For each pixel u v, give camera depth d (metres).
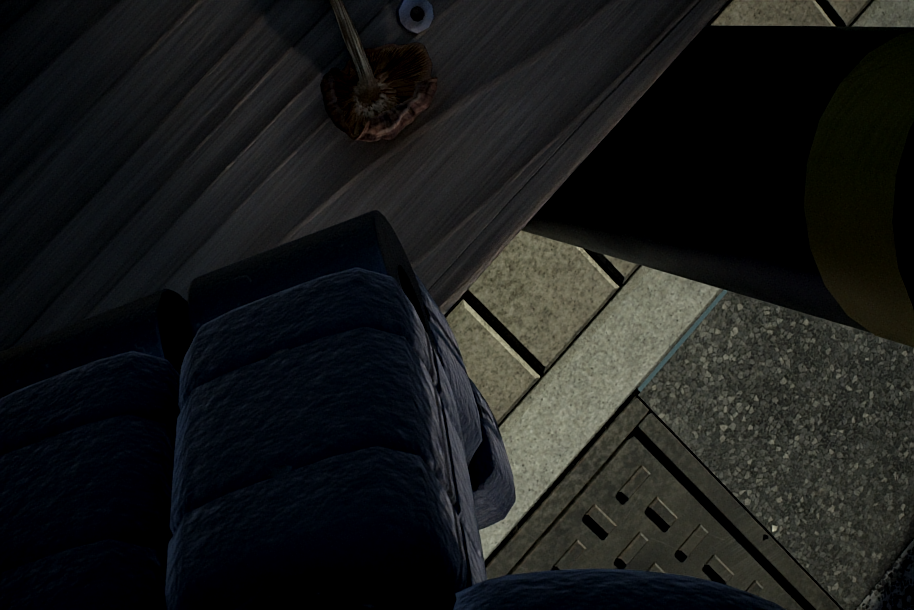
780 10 1.319
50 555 0.106
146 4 0.298
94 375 0.122
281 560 0.097
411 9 0.317
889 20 1.360
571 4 0.329
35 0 0.290
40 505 0.110
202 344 0.120
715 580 1.387
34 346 0.131
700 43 0.647
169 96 0.302
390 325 0.116
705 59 0.627
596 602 0.091
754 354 1.360
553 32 0.328
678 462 1.350
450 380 0.136
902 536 1.450
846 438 1.410
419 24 0.316
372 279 0.120
